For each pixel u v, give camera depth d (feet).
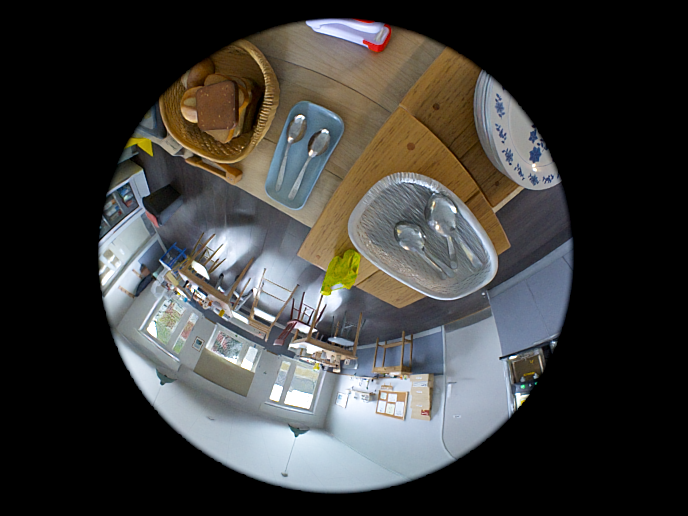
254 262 6.961
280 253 5.989
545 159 0.265
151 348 6.273
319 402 11.245
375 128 0.719
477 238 0.653
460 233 0.666
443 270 0.854
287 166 0.985
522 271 3.609
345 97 0.616
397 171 0.575
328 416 10.354
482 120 0.330
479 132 0.391
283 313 11.182
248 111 0.617
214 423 4.369
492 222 0.574
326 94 0.617
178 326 9.065
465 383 4.497
